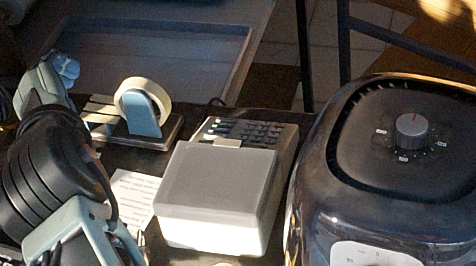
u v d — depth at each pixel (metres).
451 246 0.827
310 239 0.879
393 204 0.836
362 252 0.851
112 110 1.366
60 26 1.814
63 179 0.614
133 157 1.346
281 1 3.319
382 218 0.835
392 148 0.884
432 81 0.959
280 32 3.177
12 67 1.710
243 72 1.712
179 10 1.869
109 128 1.350
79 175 0.626
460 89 0.948
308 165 0.885
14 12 1.703
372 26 1.972
